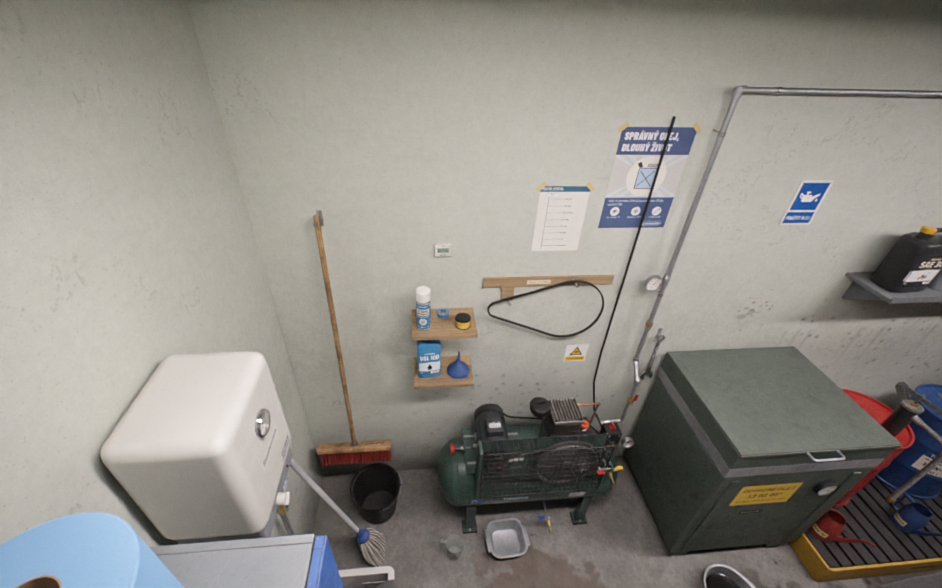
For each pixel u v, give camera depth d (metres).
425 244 1.743
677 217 1.780
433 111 1.443
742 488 1.886
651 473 2.400
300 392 2.186
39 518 0.707
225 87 1.343
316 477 2.477
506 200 1.661
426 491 2.575
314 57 1.317
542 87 1.430
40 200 0.725
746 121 1.565
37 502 0.704
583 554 2.307
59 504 0.746
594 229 1.776
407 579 2.180
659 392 2.296
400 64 1.351
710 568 2.202
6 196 0.665
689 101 1.503
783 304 2.137
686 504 2.082
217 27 1.250
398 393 2.260
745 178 1.702
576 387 2.367
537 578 2.203
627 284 1.967
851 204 1.822
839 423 1.859
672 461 2.191
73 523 0.466
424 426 2.446
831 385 2.049
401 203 1.628
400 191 1.599
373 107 1.418
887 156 1.703
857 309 2.209
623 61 1.406
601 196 1.690
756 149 1.633
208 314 1.281
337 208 1.616
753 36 1.398
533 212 1.703
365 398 2.259
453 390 2.287
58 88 0.767
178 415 0.872
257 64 1.314
